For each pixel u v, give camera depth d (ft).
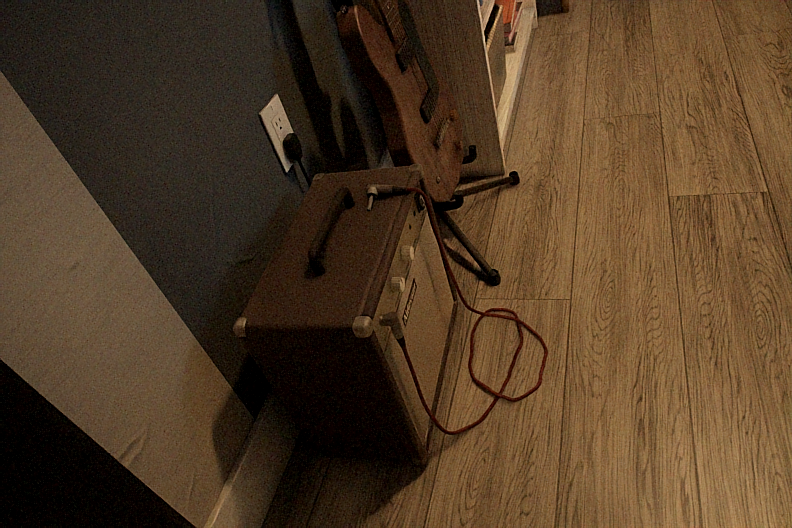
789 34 5.235
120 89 2.240
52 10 1.973
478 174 4.813
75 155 2.052
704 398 2.918
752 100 4.646
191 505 2.588
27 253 1.883
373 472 3.078
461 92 4.344
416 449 2.890
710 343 3.137
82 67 2.082
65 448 1.262
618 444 2.856
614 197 4.205
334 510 2.976
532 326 3.528
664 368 3.097
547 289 3.717
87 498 1.334
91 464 1.316
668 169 4.283
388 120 3.418
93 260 2.118
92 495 1.340
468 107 4.415
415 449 2.891
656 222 3.912
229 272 2.854
